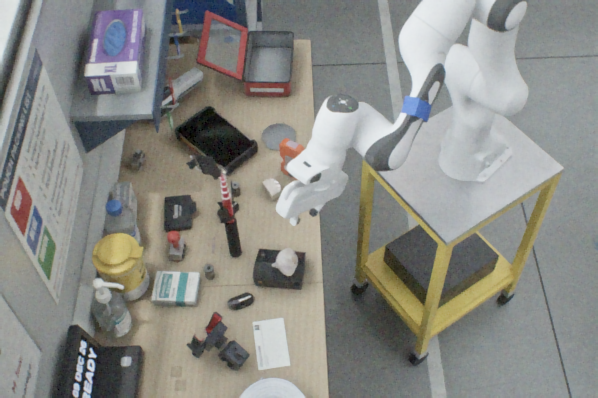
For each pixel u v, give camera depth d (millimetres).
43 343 1577
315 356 1778
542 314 2792
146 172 2120
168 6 2063
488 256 2571
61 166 1724
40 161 1586
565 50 3641
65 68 1793
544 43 3673
